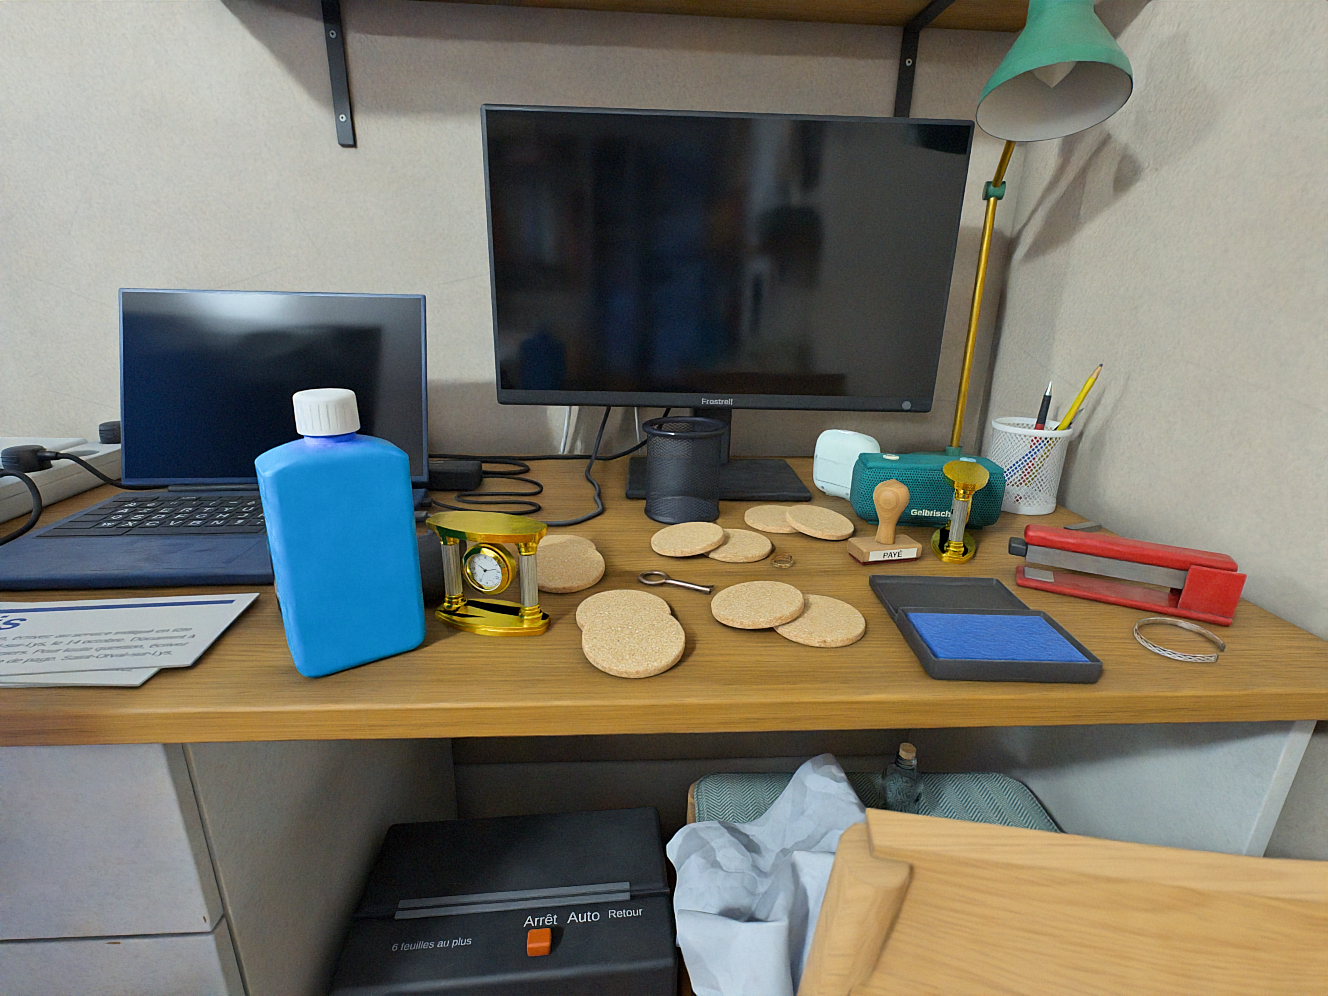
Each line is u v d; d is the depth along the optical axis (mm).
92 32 776
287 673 409
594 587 536
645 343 769
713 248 738
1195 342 617
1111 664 442
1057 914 212
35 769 405
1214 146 598
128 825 422
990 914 216
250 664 418
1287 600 530
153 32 780
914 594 531
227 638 447
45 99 795
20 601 490
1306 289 516
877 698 401
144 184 829
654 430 655
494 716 388
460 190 854
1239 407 572
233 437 708
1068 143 795
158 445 700
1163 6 655
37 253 847
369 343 724
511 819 770
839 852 217
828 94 845
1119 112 713
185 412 703
